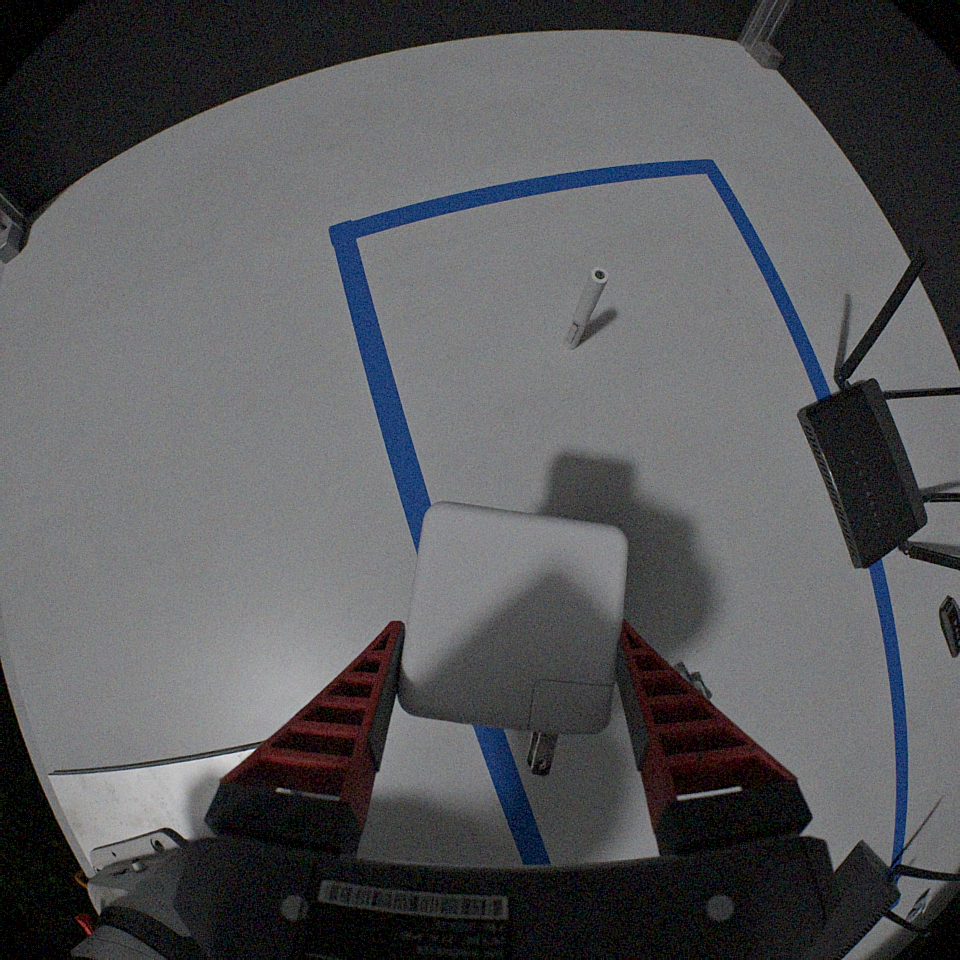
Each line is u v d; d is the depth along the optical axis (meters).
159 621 0.381
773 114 0.514
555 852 0.367
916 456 0.442
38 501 0.388
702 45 0.534
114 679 0.369
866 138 0.457
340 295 0.434
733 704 0.394
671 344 0.442
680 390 0.435
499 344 0.433
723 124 0.500
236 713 0.373
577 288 0.446
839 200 0.494
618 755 0.384
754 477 0.427
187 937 0.234
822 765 0.387
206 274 0.433
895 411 0.449
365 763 0.116
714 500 0.421
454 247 0.447
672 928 0.064
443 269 0.442
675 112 0.497
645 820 0.375
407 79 0.485
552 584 0.160
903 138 0.391
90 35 0.235
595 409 0.428
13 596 0.371
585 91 0.494
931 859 0.362
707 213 0.471
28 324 0.417
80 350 0.415
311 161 0.458
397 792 0.371
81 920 0.194
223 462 0.405
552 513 0.412
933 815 0.375
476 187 0.460
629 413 0.429
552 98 0.488
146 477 0.399
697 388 0.437
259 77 0.459
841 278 0.471
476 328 0.434
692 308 0.450
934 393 0.381
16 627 0.366
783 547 0.418
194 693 0.373
